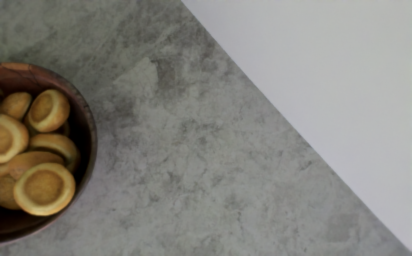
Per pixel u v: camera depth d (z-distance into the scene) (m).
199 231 0.505
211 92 0.548
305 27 0.304
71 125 0.519
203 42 0.565
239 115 0.540
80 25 0.572
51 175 0.387
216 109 0.542
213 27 0.528
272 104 0.543
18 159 0.396
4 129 0.403
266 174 0.521
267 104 0.543
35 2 0.580
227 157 0.526
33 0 0.580
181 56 0.560
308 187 0.516
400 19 0.212
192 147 0.530
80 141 0.519
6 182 0.431
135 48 0.563
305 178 0.519
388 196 0.417
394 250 0.499
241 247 0.500
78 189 0.396
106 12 0.576
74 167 0.471
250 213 0.509
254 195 0.514
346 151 0.425
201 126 0.536
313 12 0.279
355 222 0.506
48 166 0.391
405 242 0.488
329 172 0.521
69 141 0.438
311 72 0.354
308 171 0.521
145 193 0.516
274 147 0.529
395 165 0.346
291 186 0.517
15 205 0.434
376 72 0.265
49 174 0.387
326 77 0.335
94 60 0.560
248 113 0.540
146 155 0.528
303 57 0.346
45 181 0.384
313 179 0.519
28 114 0.454
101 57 0.561
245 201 0.513
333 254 0.498
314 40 0.307
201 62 0.558
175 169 0.523
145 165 0.525
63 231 0.507
